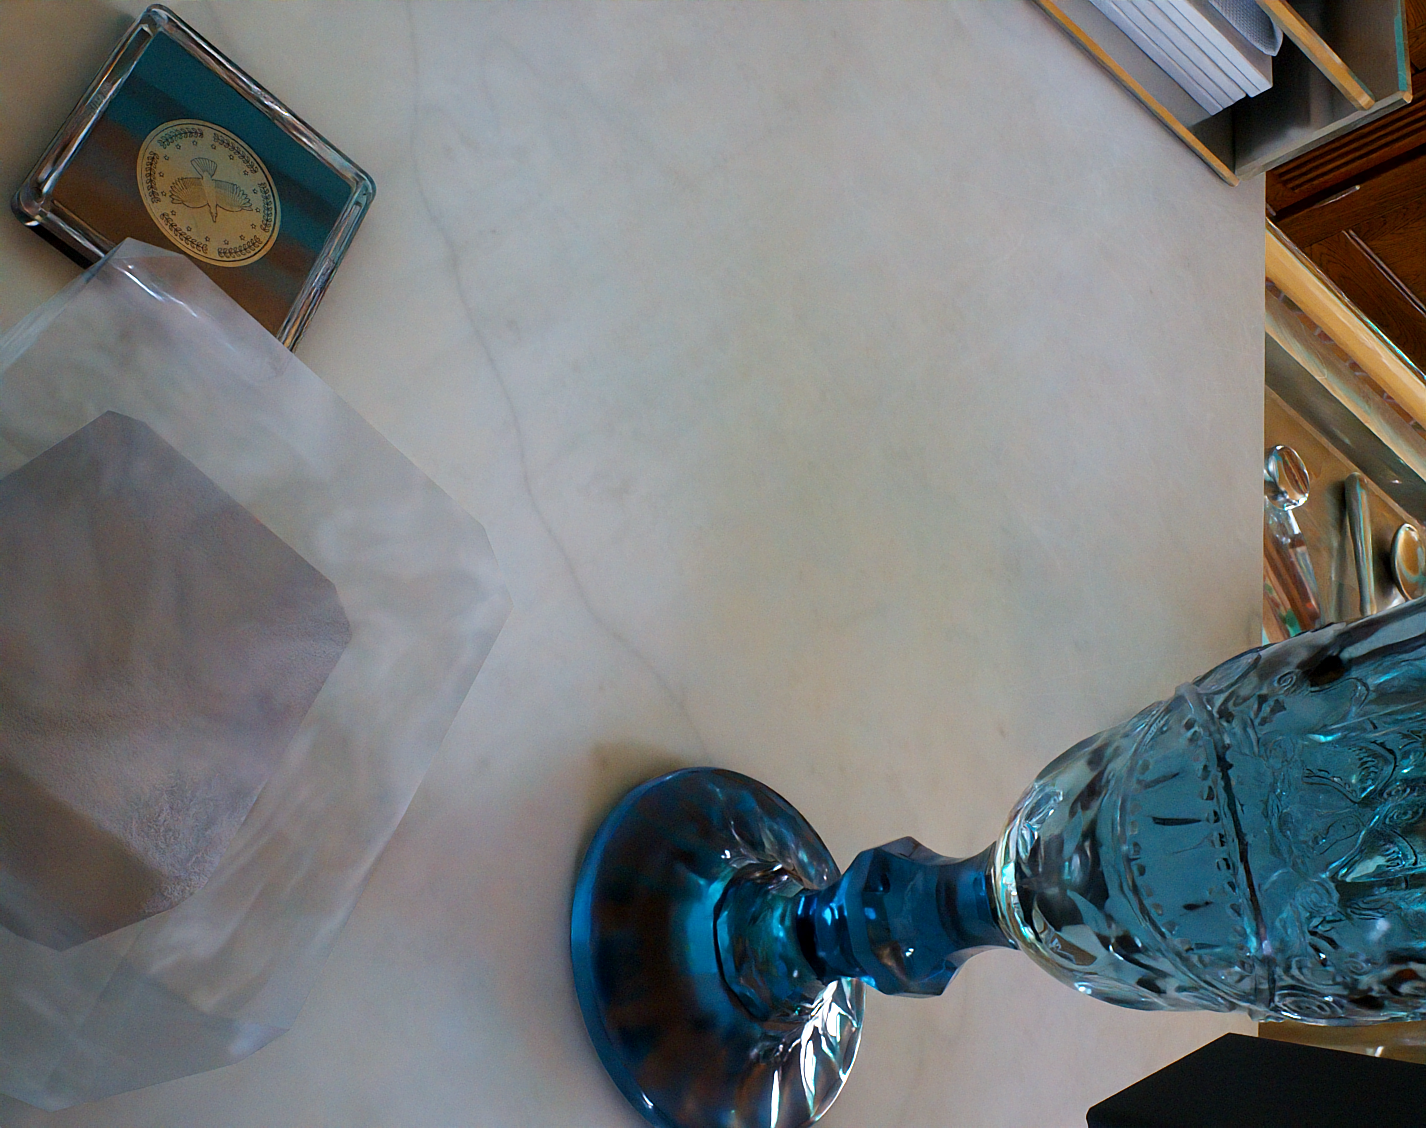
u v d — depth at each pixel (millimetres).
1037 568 454
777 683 378
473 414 343
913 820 394
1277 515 779
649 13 413
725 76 426
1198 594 502
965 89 496
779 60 442
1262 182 608
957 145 485
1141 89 559
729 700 367
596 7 401
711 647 368
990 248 482
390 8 359
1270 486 741
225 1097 271
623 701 348
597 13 401
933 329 453
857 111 458
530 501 346
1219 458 533
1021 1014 400
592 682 344
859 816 383
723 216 410
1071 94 536
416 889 304
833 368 421
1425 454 885
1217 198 581
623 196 389
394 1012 295
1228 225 581
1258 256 589
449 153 358
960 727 415
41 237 291
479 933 310
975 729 418
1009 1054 394
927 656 414
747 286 409
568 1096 313
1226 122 593
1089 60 550
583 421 362
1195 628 496
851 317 432
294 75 337
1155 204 551
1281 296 826
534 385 356
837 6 466
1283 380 831
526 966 315
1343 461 867
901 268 451
